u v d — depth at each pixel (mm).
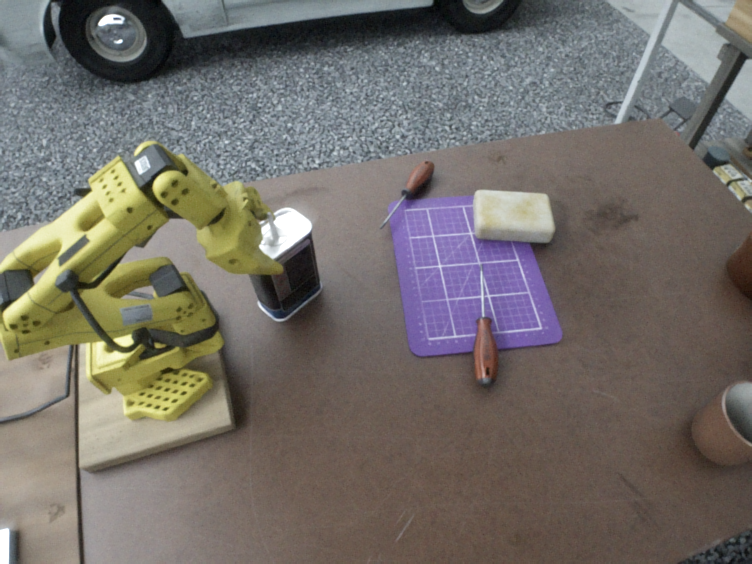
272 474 434
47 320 303
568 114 1955
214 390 466
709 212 634
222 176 1737
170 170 306
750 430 422
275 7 2002
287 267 478
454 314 534
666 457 435
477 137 1864
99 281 326
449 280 563
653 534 394
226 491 424
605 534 397
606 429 455
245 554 392
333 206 642
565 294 553
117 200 293
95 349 416
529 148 715
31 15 1728
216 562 388
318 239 607
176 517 410
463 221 620
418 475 433
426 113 1959
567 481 426
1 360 500
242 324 532
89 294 348
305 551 394
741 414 430
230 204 376
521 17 2520
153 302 362
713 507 405
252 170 1756
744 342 509
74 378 488
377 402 476
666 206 641
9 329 289
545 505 414
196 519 409
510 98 2033
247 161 1788
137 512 412
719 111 2002
